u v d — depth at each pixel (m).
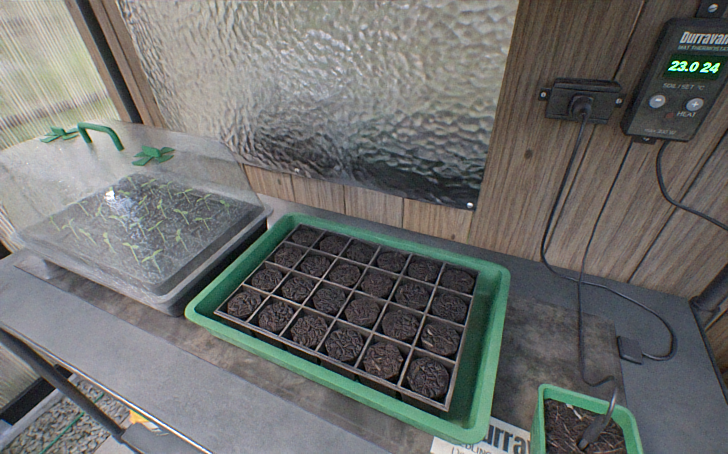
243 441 0.382
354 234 0.584
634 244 0.548
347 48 0.555
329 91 0.614
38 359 0.753
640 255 0.554
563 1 0.415
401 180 0.657
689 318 0.491
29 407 1.172
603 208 0.508
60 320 0.526
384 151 0.638
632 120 0.425
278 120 0.702
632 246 0.551
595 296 0.528
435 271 0.504
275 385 0.429
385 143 0.627
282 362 0.429
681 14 0.380
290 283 0.495
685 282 0.548
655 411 0.392
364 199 0.734
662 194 0.469
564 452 0.307
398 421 0.390
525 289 0.544
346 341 0.415
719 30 0.350
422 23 0.488
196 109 0.783
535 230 0.607
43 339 0.500
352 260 0.525
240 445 0.379
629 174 0.493
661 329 0.478
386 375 0.379
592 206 0.541
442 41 0.491
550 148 0.518
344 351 0.405
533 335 0.474
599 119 0.444
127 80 0.836
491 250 0.620
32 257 0.644
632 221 0.529
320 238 0.574
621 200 0.518
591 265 0.600
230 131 0.780
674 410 0.393
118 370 0.456
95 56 0.834
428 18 0.481
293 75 0.628
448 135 0.569
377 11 0.506
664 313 0.499
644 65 0.417
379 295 0.472
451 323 0.428
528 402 0.402
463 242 0.689
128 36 0.750
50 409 1.211
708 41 0.358
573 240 0.587
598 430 0.294
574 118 0.422
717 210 0.473
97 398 1.226
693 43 0.364
